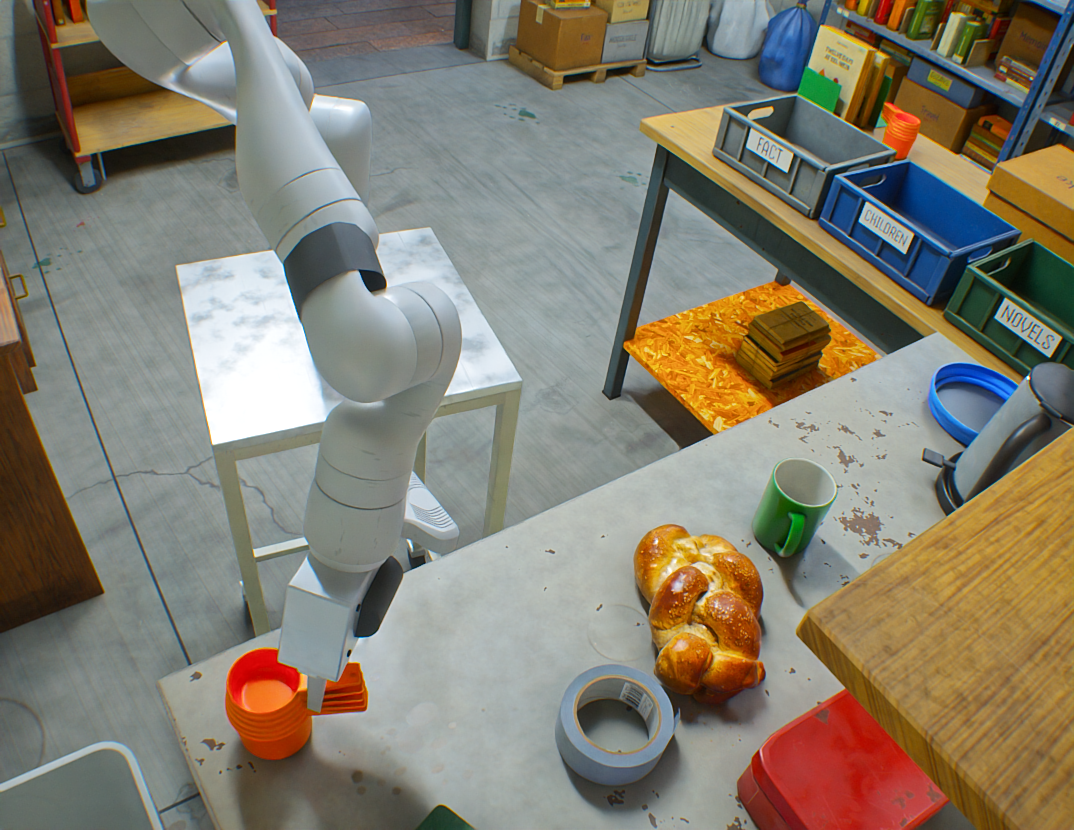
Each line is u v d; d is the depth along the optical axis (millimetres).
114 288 2647
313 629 630
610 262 3078
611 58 4259
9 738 1586
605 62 4256
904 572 389
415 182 3327
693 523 1056
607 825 772
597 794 794
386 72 4080
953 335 1503
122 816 881
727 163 1864
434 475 2252
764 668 873
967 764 320
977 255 1683
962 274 1568
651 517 1055
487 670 877
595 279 2988
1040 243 1565
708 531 1049
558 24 3948
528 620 927
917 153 2081
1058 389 982
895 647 358
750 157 1813
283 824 734
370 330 531
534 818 769
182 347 2485
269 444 1054
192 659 1780
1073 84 3561
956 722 334
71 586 1788
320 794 759
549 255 3062
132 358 2425
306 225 552
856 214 1630
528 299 2856
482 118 3813
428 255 1352
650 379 2638
